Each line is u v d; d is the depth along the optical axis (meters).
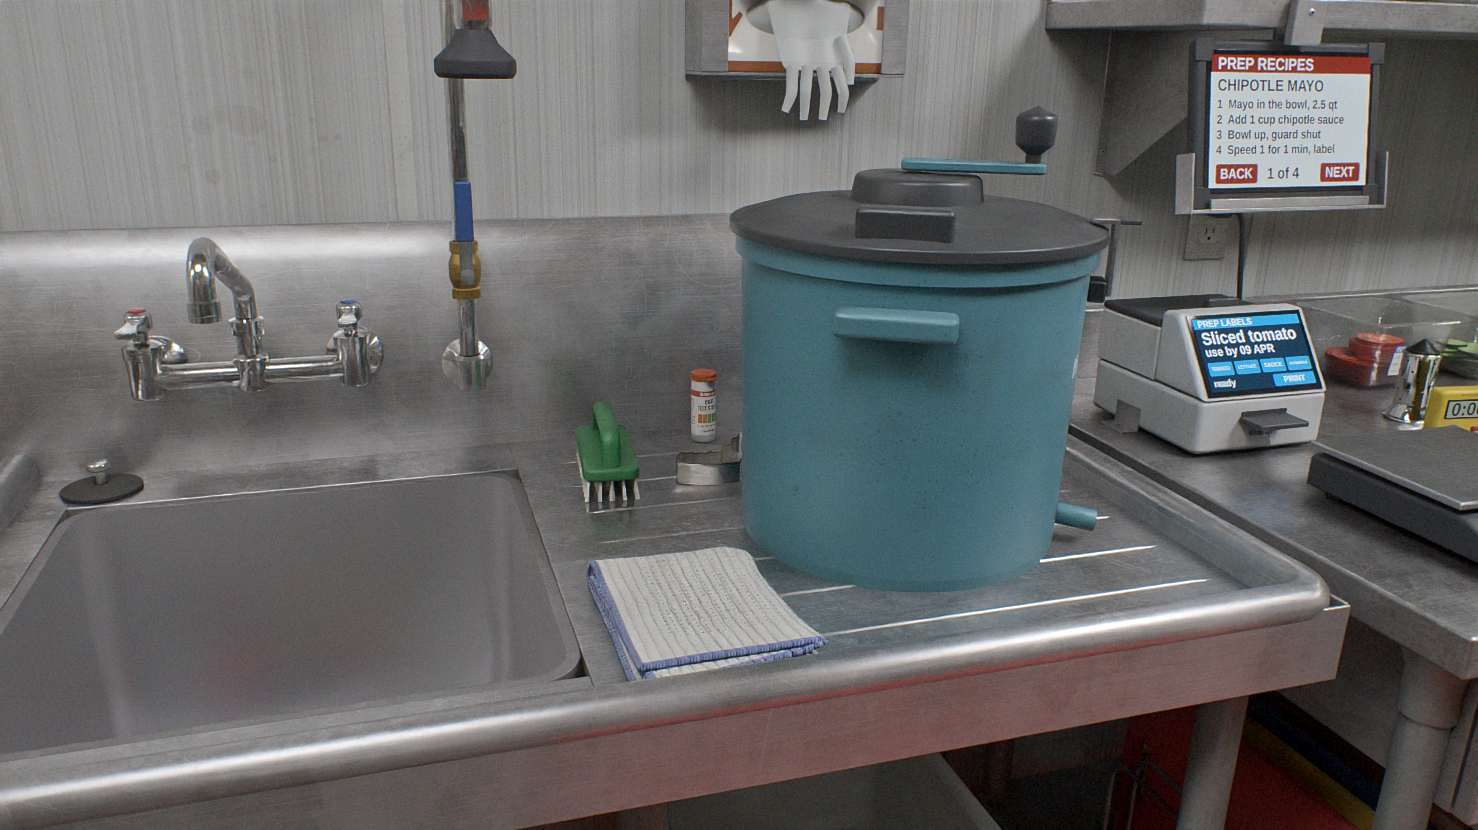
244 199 1.223
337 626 1.234
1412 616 0.933
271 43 1.185
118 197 1.186
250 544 1.180
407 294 1.249
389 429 1.289
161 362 1.133
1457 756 0.964
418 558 1.240
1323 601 0.931
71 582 1.079
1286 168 1.237
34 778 0.660
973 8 1.411
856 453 0.952
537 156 1.304
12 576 0.982
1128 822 1.538
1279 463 1.260
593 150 1.322
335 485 1.201
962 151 1.467
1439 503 1.038
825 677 0.798
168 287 1.172
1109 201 1.558
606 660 0.865
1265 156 1.227
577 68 1.287
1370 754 1.053
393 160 1.256
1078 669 0.868
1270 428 1.240
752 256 0.977
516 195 1.310
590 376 1.343
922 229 0.882
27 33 1.117
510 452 1.306
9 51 1.117
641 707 0.758
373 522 1.213
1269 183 1.233
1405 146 1.686
